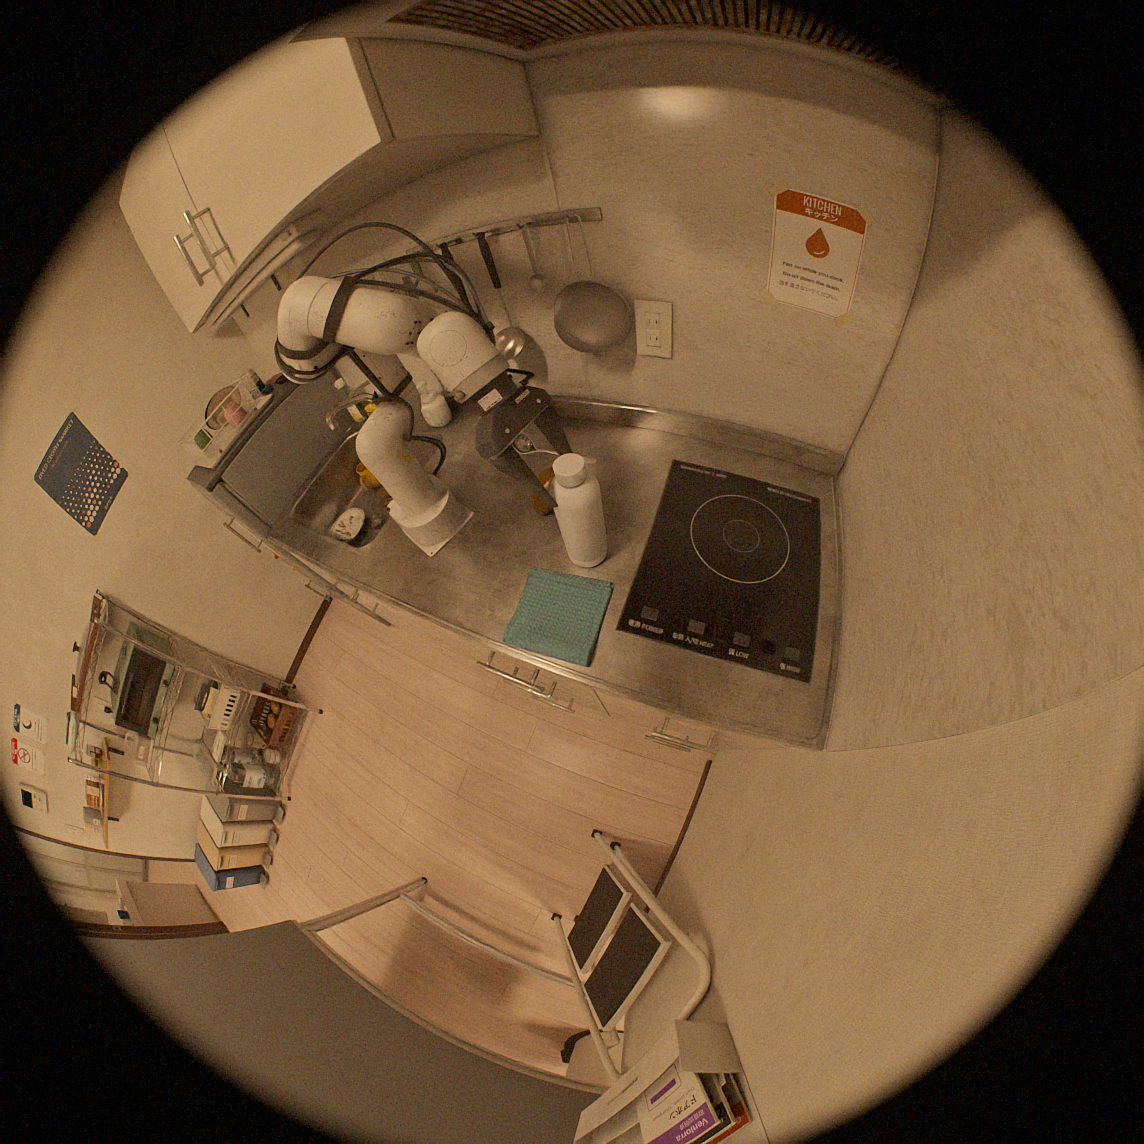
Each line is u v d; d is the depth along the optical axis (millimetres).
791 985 148
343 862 1055
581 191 333
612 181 305
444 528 665
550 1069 422
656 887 913
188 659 915
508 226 416
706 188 271
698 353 555
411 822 1151
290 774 1285
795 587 529
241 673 1216
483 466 783
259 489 793
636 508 658
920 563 290
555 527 666
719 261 378
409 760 1286
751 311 433
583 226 396
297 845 1089
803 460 636
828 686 443
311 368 334
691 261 398
